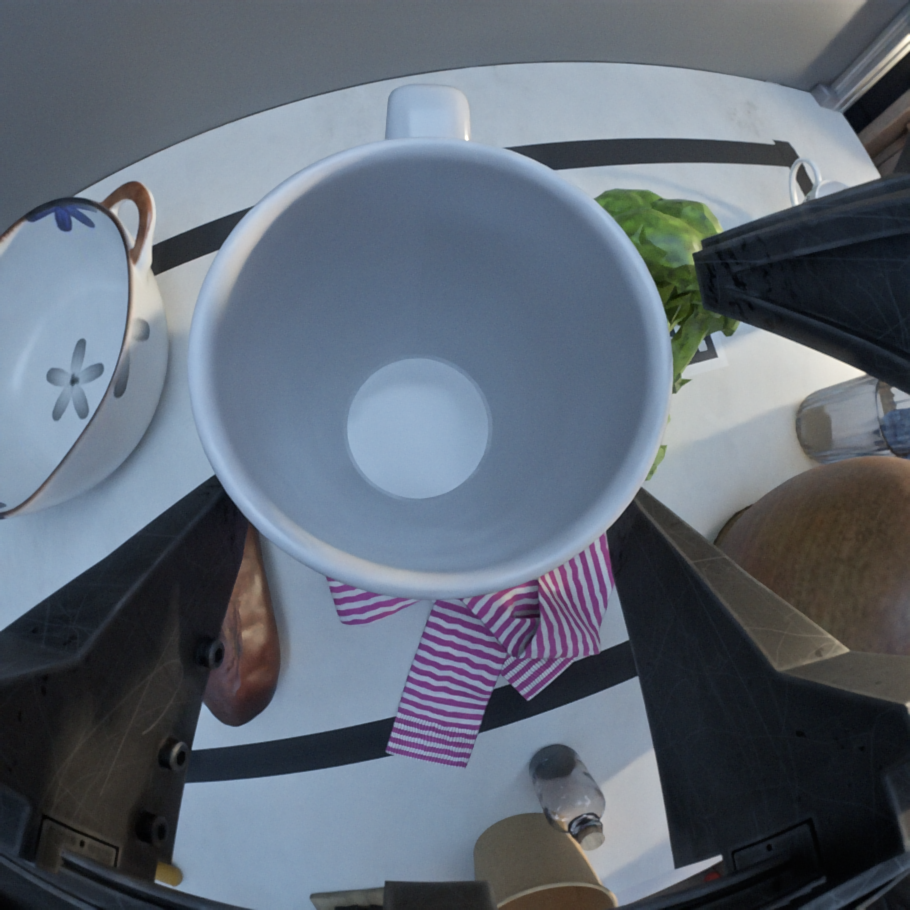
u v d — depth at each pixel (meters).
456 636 0.311
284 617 0.312
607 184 0.348
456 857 0.299
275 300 0.098
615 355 0.094
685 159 0.356
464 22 0.296
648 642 0.081
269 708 0.305
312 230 0.091
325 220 0.091
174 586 0.067
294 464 0.114
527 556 0.074
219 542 0.082
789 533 0.211
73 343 0.310
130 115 0.278
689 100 0.365
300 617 0.312
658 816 0.307
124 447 0.272
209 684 0.248
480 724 0.309
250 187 0.336
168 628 0.066
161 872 0.266
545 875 0.223
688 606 0.070
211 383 0.074
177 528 0.071
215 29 0.232
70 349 0.310
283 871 0.291
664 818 0.307
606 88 0.360
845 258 0.053
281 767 0.301
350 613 0.304
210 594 0.079
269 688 0.269
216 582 0.082
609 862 0.302
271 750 0.302
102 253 0.292
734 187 0.356
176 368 0.322
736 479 0.332
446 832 0.301
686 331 0.244
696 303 0.221
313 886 0.291
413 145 0.080
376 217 0.099
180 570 0.069
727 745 0.056
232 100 0.316
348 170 0.080
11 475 0.271
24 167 0.259
